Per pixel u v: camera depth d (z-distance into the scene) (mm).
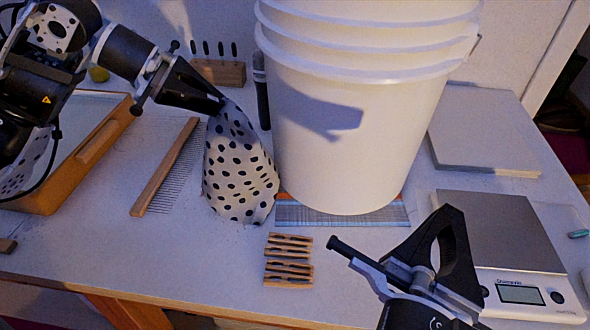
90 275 478
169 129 742
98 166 649
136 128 743
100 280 473
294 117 457
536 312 426
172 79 396
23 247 509
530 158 661
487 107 799
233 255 508
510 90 900
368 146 448
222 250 514
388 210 577
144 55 375
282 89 444
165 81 385
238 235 535
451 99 823
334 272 490
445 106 798
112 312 621
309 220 558
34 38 1001
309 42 358
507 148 684
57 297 1058
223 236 533
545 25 780
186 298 456
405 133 450
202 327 1002
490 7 772
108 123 662
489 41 826
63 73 359
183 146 688
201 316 1026
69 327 994
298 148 492
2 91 365
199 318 1022
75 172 596
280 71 427
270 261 491
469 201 559
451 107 796
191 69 436
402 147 471
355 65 363
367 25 325
